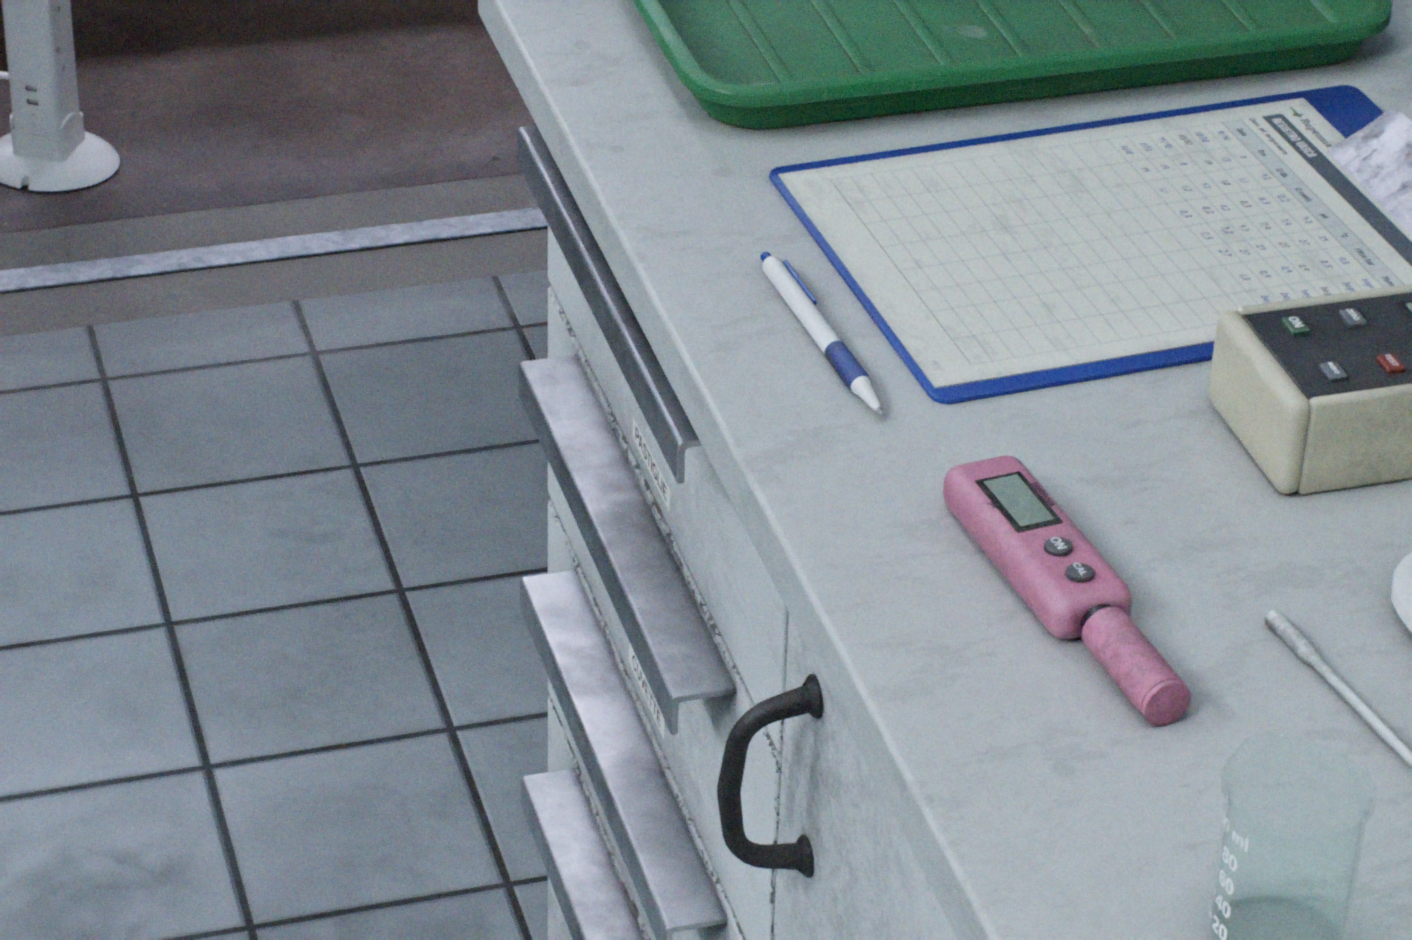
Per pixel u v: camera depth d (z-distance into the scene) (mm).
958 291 1658
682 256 1686
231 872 2669
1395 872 1315
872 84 1782
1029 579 1438
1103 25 1903
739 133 1793
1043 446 1555
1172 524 1506
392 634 2930
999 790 1349
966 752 1369
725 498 1710
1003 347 1616
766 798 1712
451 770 2780
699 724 1828
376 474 3131
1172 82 1852
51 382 3244
